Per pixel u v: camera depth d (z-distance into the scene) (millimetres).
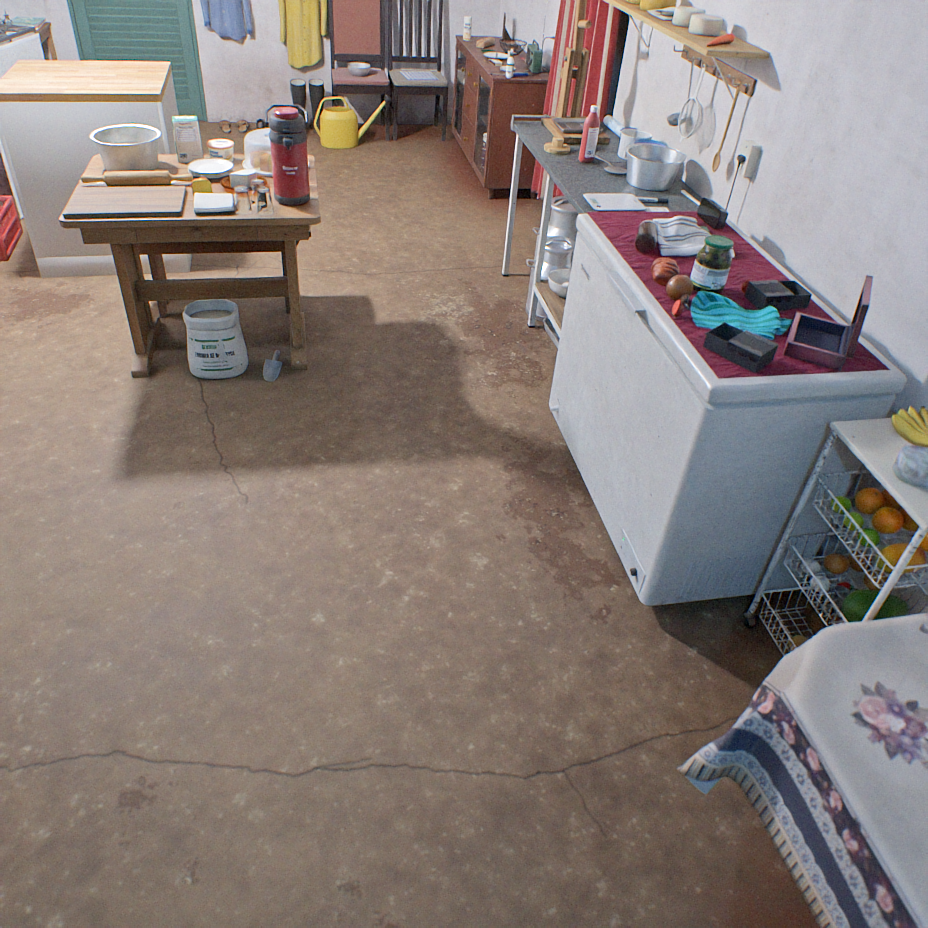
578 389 2958
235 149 5852
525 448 3204
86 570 2536
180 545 2652
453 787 2043
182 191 3049
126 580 2515
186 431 3142
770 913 1845
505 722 2204
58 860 1831
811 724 1328
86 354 3533
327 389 3442
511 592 2587
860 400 2087
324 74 6285
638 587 2509
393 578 2601
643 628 2505
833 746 1301
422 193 5387
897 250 2217
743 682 2365
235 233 3033
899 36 2147
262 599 2493
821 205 2530
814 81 2518
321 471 3005
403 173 5677
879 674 1437
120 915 1748
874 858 1179
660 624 2522
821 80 2484
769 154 2791
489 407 3417
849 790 1238
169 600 2464
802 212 2630
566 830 1973
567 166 3441
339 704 2214
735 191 3029
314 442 3142
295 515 2805
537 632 2464
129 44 5904
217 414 3245
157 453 3022
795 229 2675
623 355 2509
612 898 1850
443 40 6291
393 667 2324
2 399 3227
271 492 2892
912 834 1198
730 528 2323
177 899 1783
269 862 1862
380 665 2327
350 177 5540
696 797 2065
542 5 5166
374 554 2681
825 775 1294
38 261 4017
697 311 2266
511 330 3965
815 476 2111
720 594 2531
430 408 3381
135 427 3140
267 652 2335
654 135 3682
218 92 6220
